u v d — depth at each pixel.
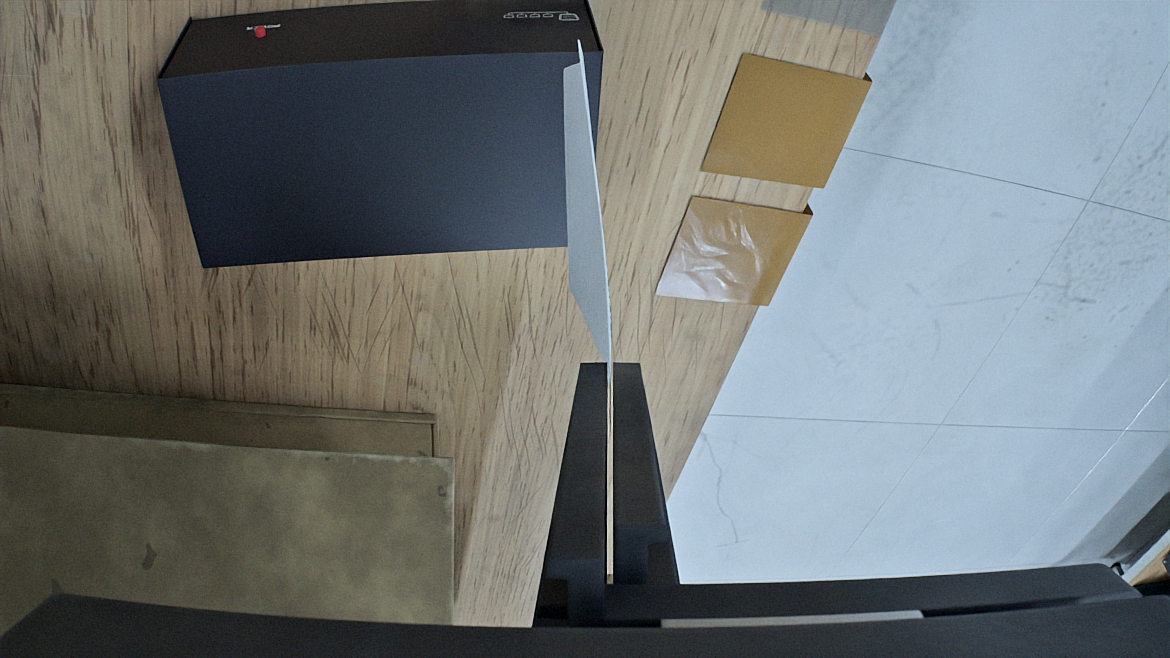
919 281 1.544
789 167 0.327
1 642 0.055
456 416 0.394
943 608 0.074
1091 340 1.756
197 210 0.249
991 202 1.438
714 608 0.076
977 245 1.504
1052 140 1.360
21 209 0.277
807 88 0.304
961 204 1.431
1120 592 0.075
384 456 0.278
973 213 1.449
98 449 0.249
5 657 0.053
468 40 0.240
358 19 0.246
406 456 0.280
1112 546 2.525
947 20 1.178
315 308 0.337
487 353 0.370
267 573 0.255
